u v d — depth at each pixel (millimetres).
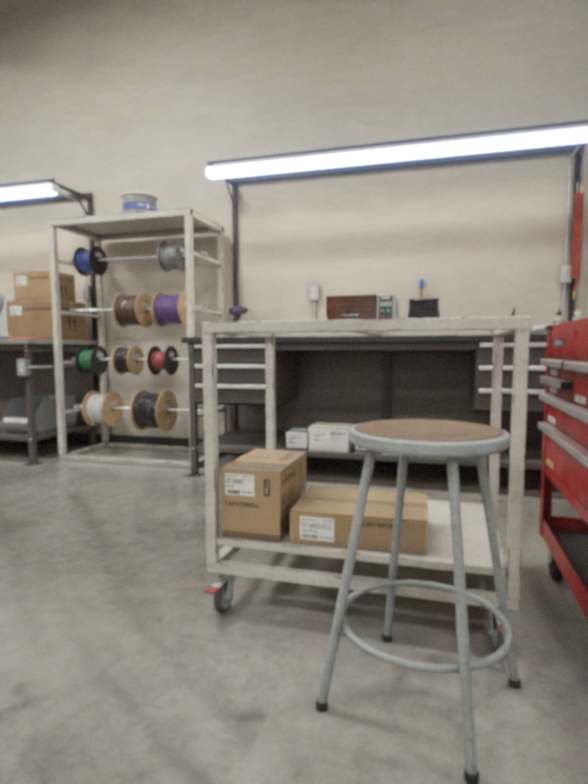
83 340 4113
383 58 3535
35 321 3908
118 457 3931
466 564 1384
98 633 1487
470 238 3487
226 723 1128
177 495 2899
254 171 3375
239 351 3182
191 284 3423
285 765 1013
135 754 1042
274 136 3787
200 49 3880
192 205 4009
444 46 3425
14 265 4508
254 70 3784
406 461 1293
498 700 1200
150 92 4020
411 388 3594
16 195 3885
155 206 3721
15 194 3872
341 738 1083
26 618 1572
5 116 4398
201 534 2285
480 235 3469
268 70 3756
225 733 1098
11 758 1032
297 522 1529
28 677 1288
